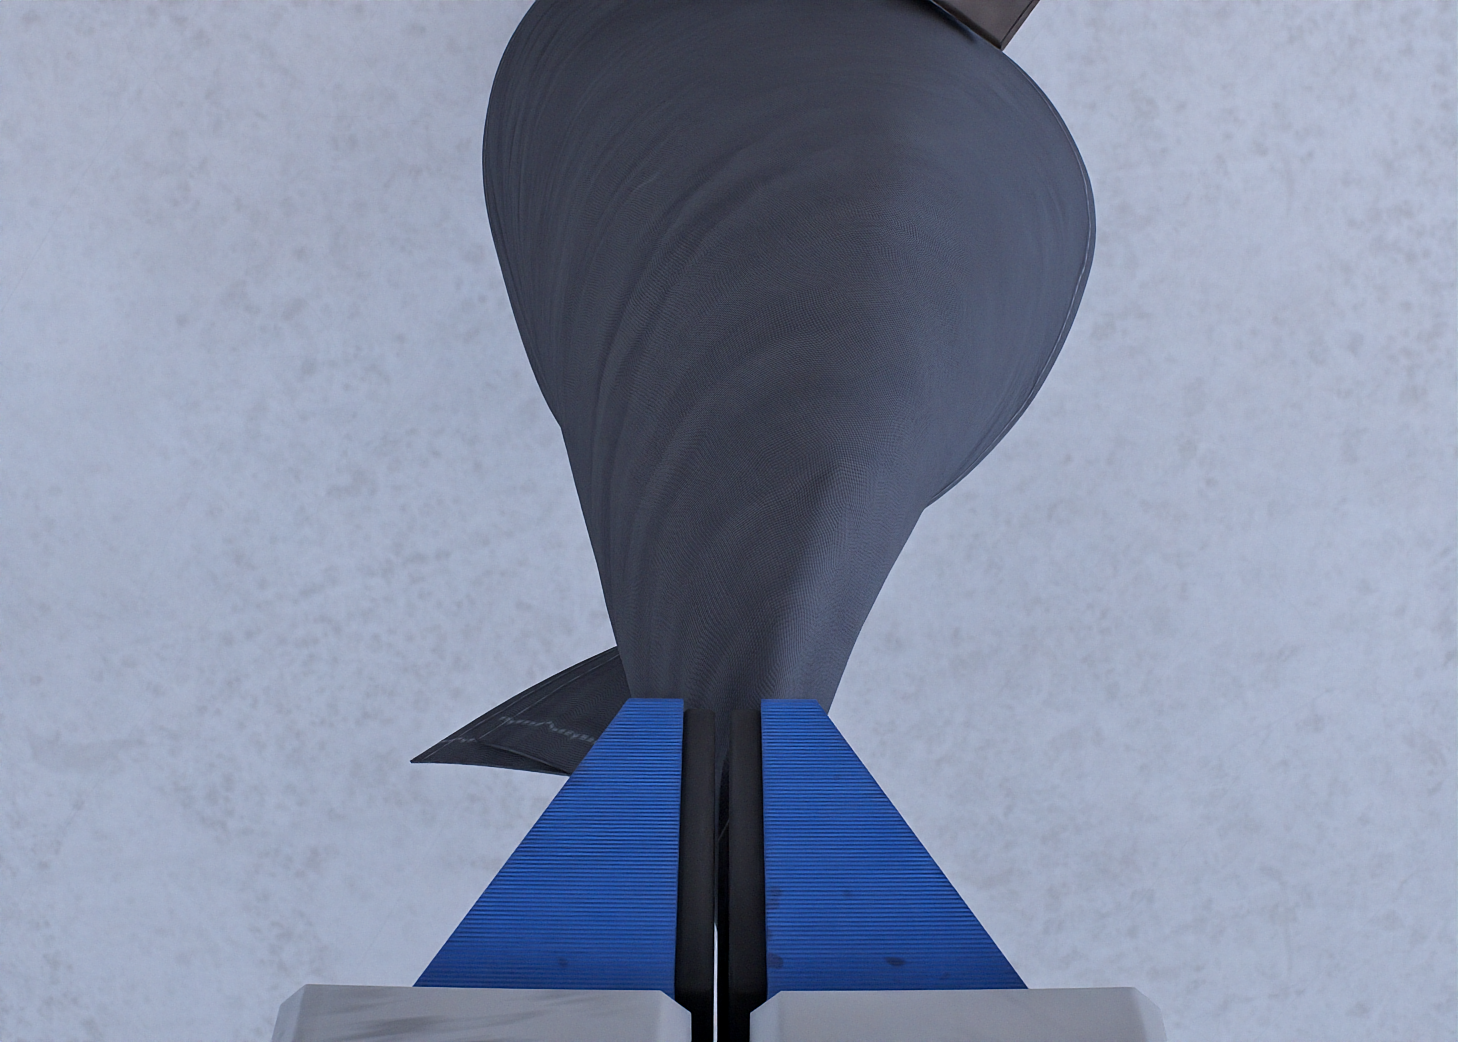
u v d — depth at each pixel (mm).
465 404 572
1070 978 621
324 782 607
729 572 162
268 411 574
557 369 288
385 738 603
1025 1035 99
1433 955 617
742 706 144
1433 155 545
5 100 549
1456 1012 623
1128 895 612
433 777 606
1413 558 579
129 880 619
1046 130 351
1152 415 569
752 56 304
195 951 626
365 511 582
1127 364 564
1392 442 569
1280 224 552
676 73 312
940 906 114
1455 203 548
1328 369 563
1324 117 543
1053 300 329
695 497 178
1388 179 547
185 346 569
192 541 586
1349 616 585
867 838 120
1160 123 545
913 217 236
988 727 597
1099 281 558
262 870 617
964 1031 100
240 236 560
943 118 284
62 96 549
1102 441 571
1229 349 562
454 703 599
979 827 607
